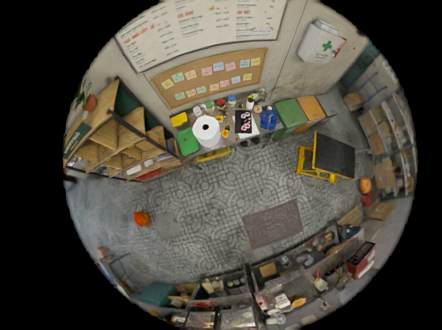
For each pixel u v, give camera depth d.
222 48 0.703
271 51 0.830
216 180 1.915
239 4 0.375
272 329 0.543
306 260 1.460
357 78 2.006
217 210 1.830
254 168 1.978
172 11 0.297
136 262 1.507
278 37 0.691
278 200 1.899
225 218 1.812
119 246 1.530
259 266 1.500
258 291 0.921
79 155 0.492
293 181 1.966
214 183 1.905
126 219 1.679
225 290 1.382
